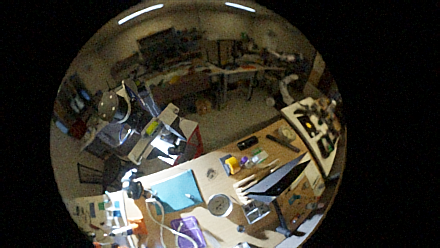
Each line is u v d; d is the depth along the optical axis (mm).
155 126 200
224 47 1308
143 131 187
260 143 477
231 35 2235
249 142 489
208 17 1509
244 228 260
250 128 1415
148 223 329
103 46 1043
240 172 417
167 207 372
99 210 345
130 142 1218
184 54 2236
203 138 1453
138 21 996
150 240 272
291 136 426
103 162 1360
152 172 1268
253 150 454
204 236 281
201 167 464
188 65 1463
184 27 1743
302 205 228
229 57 1516
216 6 1021
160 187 431
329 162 251
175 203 380
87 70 885
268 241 195
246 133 1378
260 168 405
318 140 357
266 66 1161
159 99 1108
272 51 751
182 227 313
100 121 769
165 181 446
